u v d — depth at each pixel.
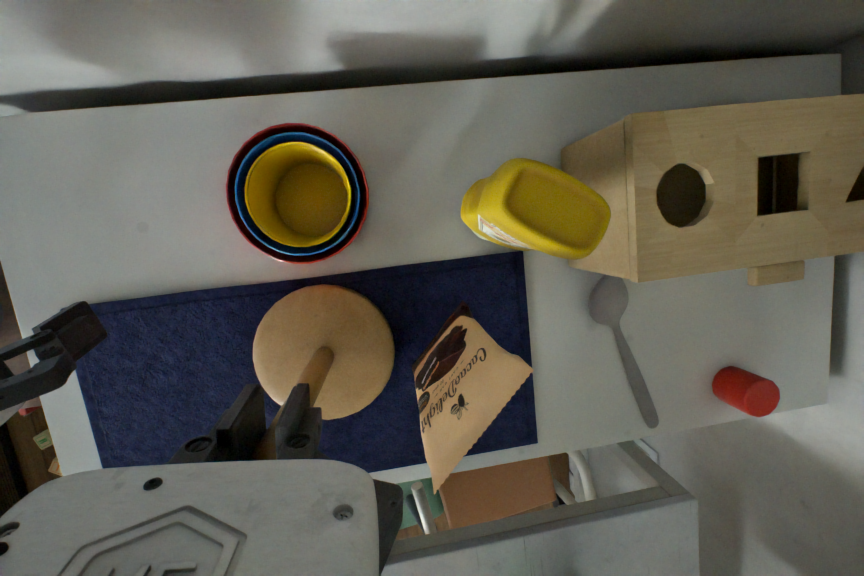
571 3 0.263
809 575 0.504
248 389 0.186
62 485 0.110
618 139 0.265
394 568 0.526
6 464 1.033
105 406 0.332
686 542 0.580
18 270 0.313
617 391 0.397
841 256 0.424
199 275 0.331
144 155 0.313
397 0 0.236
